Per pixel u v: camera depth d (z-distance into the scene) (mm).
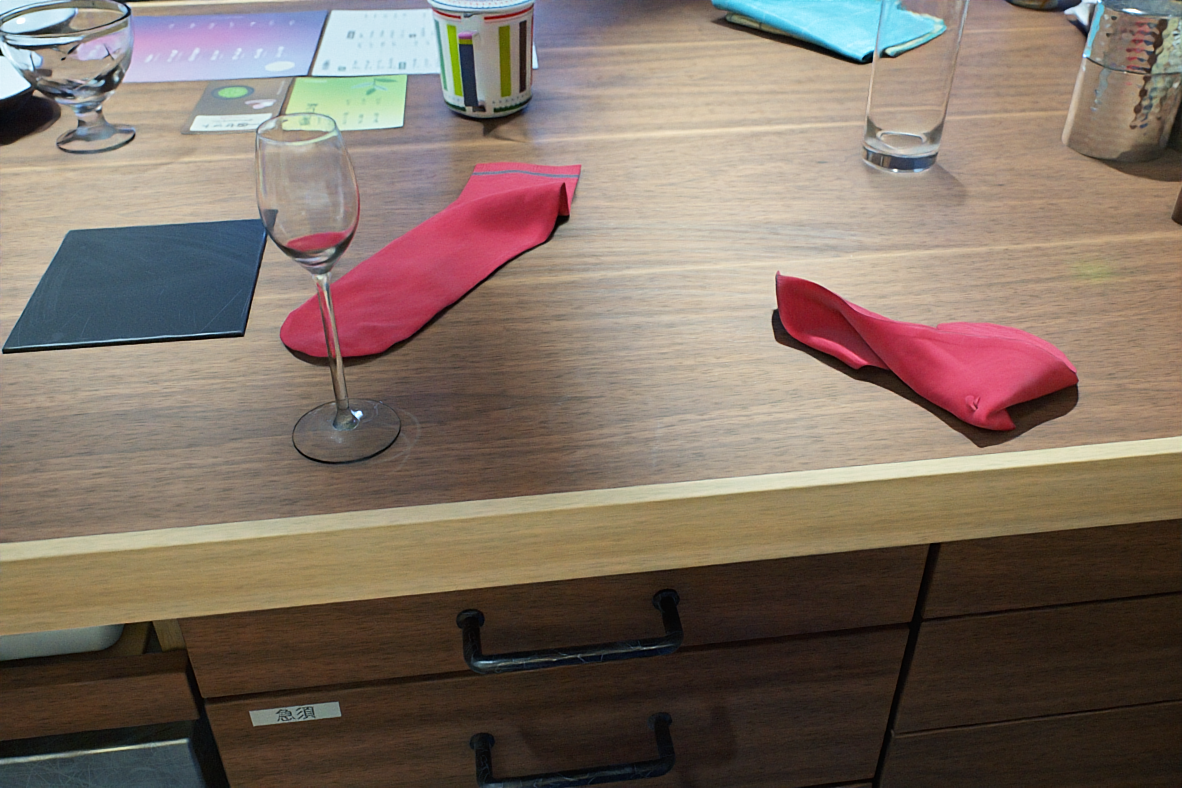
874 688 687
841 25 1075
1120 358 619
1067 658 697
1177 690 734
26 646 603
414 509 513
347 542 507
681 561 544
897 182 816
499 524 513
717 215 770
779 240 739
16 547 492
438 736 655
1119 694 728
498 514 510
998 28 1131
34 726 603
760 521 536
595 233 748
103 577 499
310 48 1072
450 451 549
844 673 675
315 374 606
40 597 500
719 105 949
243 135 893
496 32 872
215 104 949
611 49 1075
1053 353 618
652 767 643
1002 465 539
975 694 705
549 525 518
